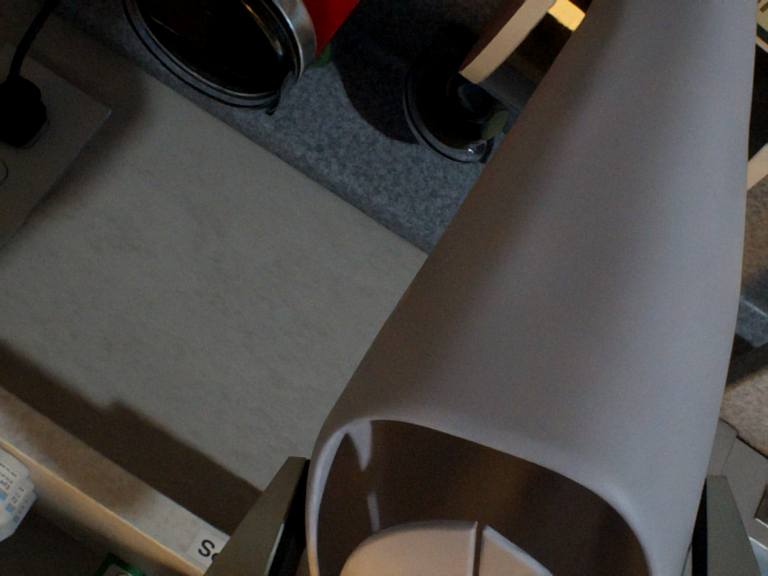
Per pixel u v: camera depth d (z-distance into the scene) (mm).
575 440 122
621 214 143
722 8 167
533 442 121
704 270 146
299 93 692
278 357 654
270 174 693
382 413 127
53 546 583
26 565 576
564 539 319
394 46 708
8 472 418
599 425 123
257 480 627
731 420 679
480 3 633
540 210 144
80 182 657
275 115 682
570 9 514
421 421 125
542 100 161
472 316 133
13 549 576
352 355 667
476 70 492
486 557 142
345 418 132
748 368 635
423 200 690
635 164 148
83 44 688
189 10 442
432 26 672
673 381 133
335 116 694
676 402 133
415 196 690
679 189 147
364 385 133
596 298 134
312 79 698
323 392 655
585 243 140
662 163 148
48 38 682
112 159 667
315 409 650
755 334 726
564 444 121
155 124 683
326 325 669
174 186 672
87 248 644
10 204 635
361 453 177
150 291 646
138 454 613
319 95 696
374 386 131
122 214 657
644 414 127
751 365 634
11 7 683
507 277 137
